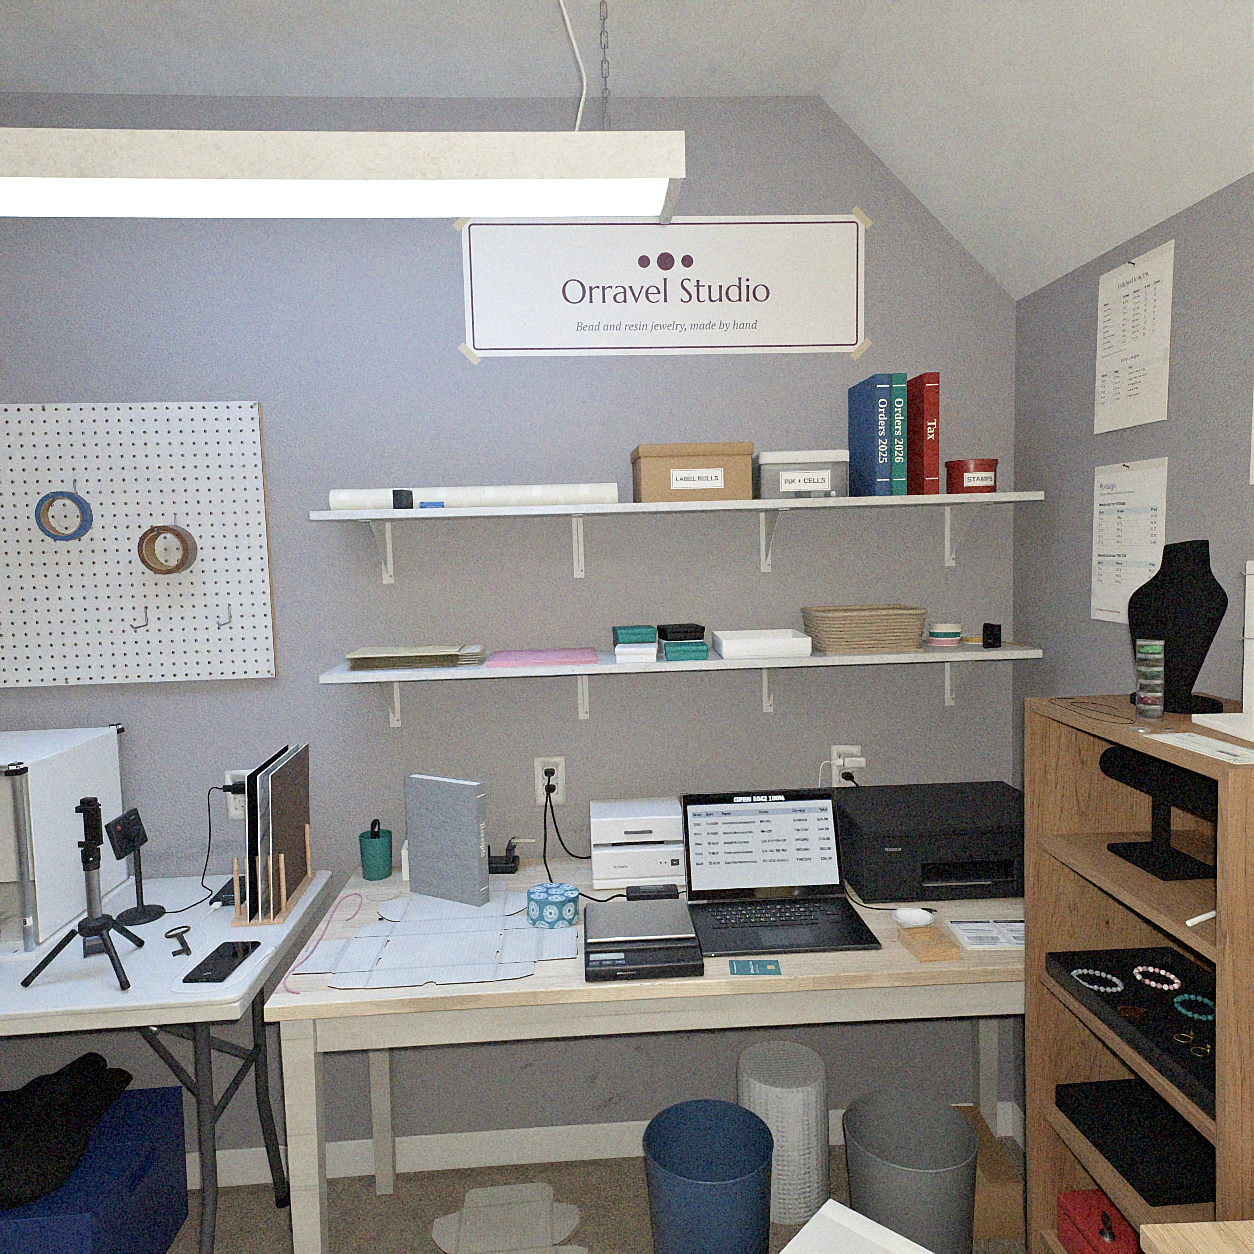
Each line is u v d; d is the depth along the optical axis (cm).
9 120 199.4
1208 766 108.8
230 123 201.7
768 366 211.9
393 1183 216.0
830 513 215.4
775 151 208.1
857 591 217.3
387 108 203.1
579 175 138.2
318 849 215.5
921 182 204.7
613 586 214.1
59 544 204.6
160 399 205.5
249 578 207.3
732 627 216.4
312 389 207.0
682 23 177.4
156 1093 206.8
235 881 185.2
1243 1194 109.5
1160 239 162.2
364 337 206.7
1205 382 151.7
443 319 207.2
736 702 217.9
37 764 176.2
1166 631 138.0
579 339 209.1
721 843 187.5
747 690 217.8
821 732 219.6
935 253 211.8
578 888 197.6
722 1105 195.5
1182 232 156.6
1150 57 138.4
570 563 213.2
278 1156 208.0
